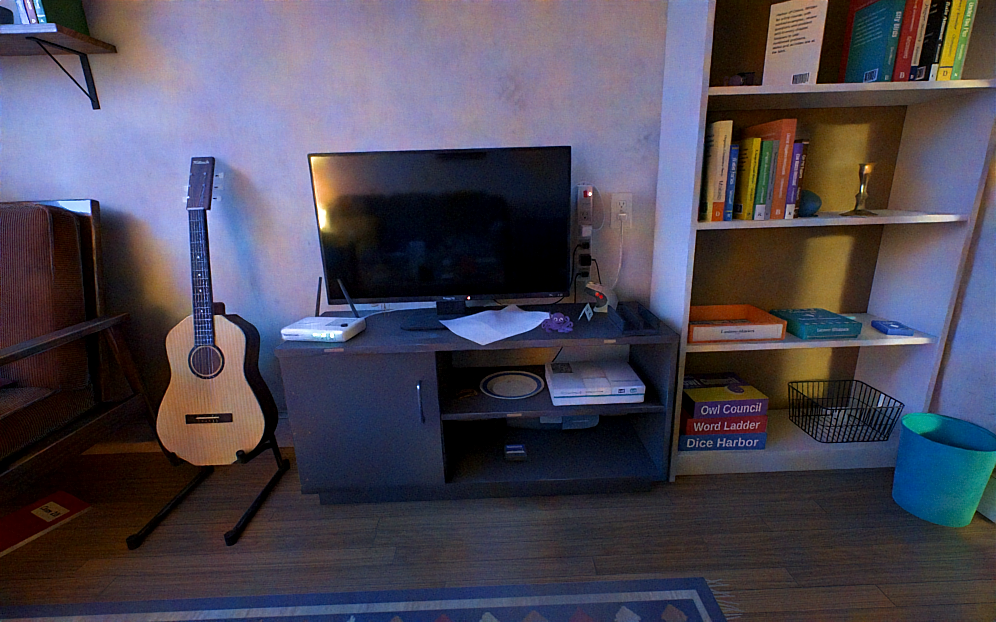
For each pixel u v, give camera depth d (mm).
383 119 1379
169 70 1331
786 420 1563
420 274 1310
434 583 1067
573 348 1595
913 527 1191
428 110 1375
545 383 1415
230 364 1334
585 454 1406
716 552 1131
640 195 1457
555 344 1170
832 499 1303
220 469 1535
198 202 1321
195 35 1308
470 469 1349
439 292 1326
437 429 1240
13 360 1068
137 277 1494
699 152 1139
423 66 1342
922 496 1206
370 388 1203
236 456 1343
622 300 1551
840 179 1423
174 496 1371
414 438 1246
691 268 1220
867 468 1436
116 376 1587
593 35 1330
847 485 1360
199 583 1087
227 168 1408
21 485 1095
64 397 1266
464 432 1554
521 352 1595
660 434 1291
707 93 1102
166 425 1343
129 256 1475
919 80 1153
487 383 1394
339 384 1198
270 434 1399
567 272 1318
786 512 1258
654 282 1472
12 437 1122
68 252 1287
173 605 1025
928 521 1210
